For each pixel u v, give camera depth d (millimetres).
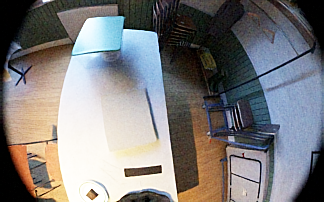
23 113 561
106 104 469
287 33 466
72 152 349
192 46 1959
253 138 711
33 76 757
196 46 1962
